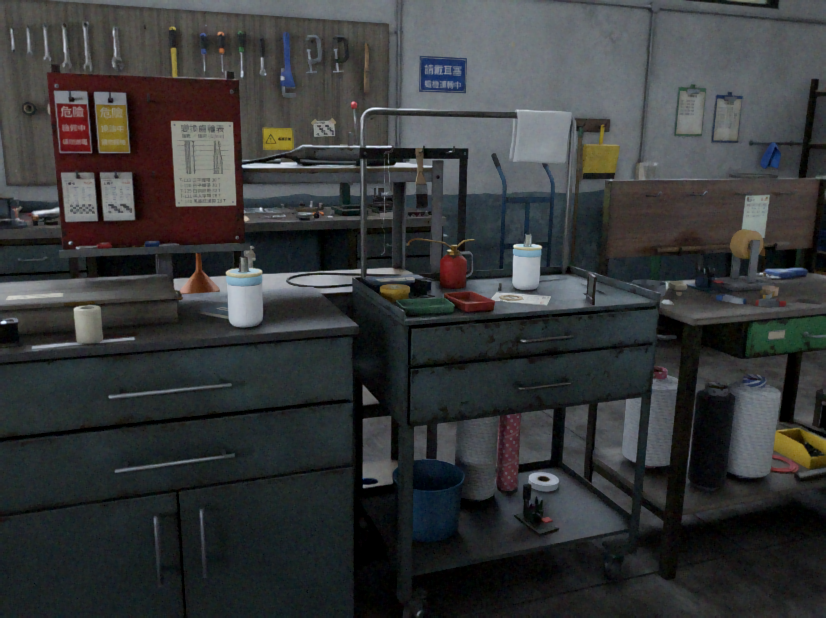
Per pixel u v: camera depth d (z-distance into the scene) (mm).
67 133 1724
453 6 4265
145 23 3707
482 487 2180
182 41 3784
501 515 2146
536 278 2046
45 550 1527
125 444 1536
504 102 4505
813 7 5150
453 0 4257
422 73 4286
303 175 1999
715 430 2184
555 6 4483
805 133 5299
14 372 1432
